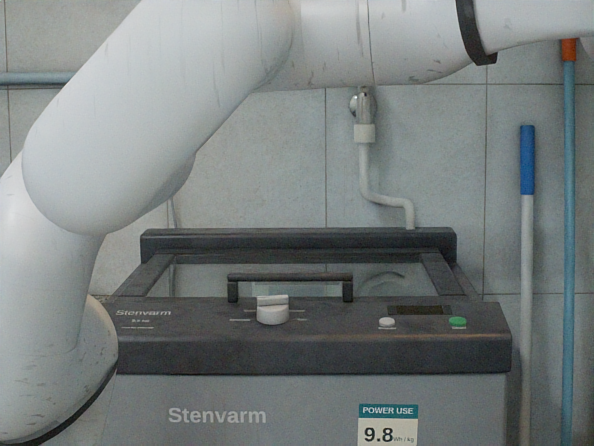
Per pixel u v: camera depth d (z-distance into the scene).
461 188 1.824
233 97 0.551
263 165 1.828
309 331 1.213
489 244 1.839
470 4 0.552
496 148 1.811
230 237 1.708
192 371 1.212
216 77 0.544
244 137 1.821
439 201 1.829
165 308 1.281
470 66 1.790
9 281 0.648
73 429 0.790
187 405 1.223
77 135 0.558
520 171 1.793
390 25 0.586
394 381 1.211
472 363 1.200
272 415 1.222
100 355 0.749
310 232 1.712
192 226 1.849
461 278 1.560
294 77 0.615
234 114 1.815
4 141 1.834
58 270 0.654
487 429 1.217
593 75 1.786
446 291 1.360
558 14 0.530
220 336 1.207
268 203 1.839
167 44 0.542
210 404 1.222
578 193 1.820
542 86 1.792
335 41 0.593
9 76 1.794
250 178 1.832
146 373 1.216
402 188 1.827
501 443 1.220
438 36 0.578
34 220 0.653
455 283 1.409
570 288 1.768
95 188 0.562
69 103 0.560
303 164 1.826
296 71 0.610
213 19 0.538
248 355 1.207
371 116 1.746
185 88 0.545
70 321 0.678
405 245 1.702
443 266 1.528
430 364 1.202
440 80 1.795
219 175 1.833
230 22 0.537
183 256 1.656
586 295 1.849
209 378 1.217
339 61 0.602
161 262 1.582
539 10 0.533
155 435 1.230
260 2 0.539
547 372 1.874
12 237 0.647
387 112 1.807
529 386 1.803
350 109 1.803
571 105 1.757
